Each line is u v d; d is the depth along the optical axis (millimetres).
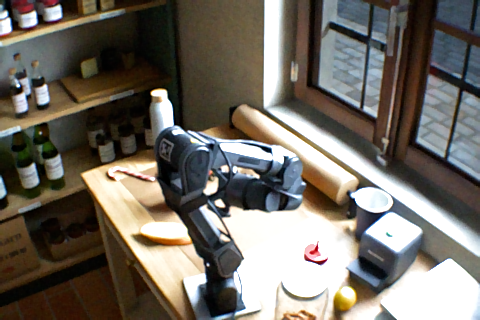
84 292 2222
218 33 1739
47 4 1655
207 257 1016
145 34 2166
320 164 1365
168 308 1227
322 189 1350
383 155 1336
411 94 1206
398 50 1166
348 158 1396
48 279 2209
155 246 1246
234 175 1118
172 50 2005
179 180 878
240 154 906
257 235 1275
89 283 2270
